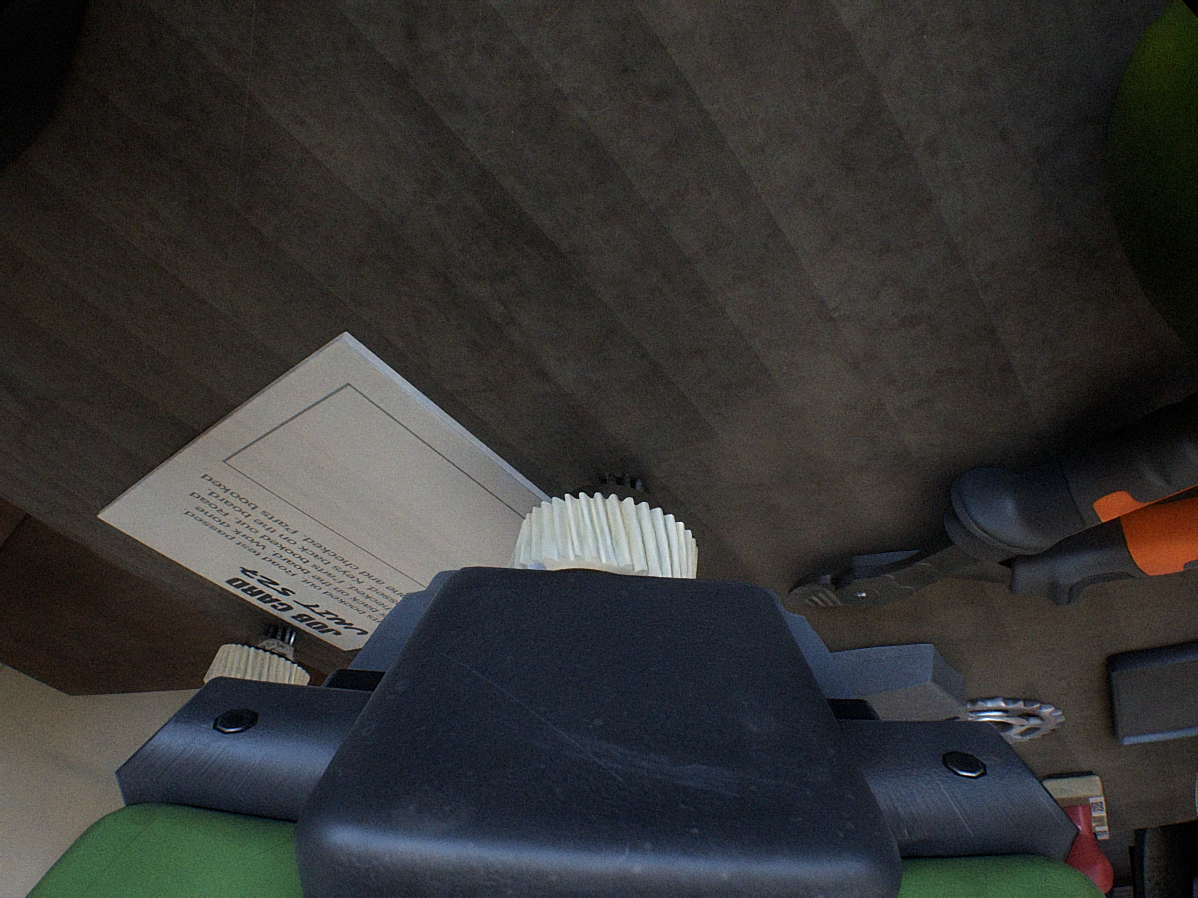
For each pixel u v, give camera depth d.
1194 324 0.074
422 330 0.164
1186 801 0.394
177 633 0.575
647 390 0.167
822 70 0.102
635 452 0.188
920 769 0.065
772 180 0.119
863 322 0.140
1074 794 0.347
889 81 0.101
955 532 0.169
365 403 0.184
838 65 0.101
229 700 0.071
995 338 0.137
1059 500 0.146
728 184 0.121
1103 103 0.096
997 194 0.112
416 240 0.142
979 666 0.261
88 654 0.736
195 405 0.205
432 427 0.188
